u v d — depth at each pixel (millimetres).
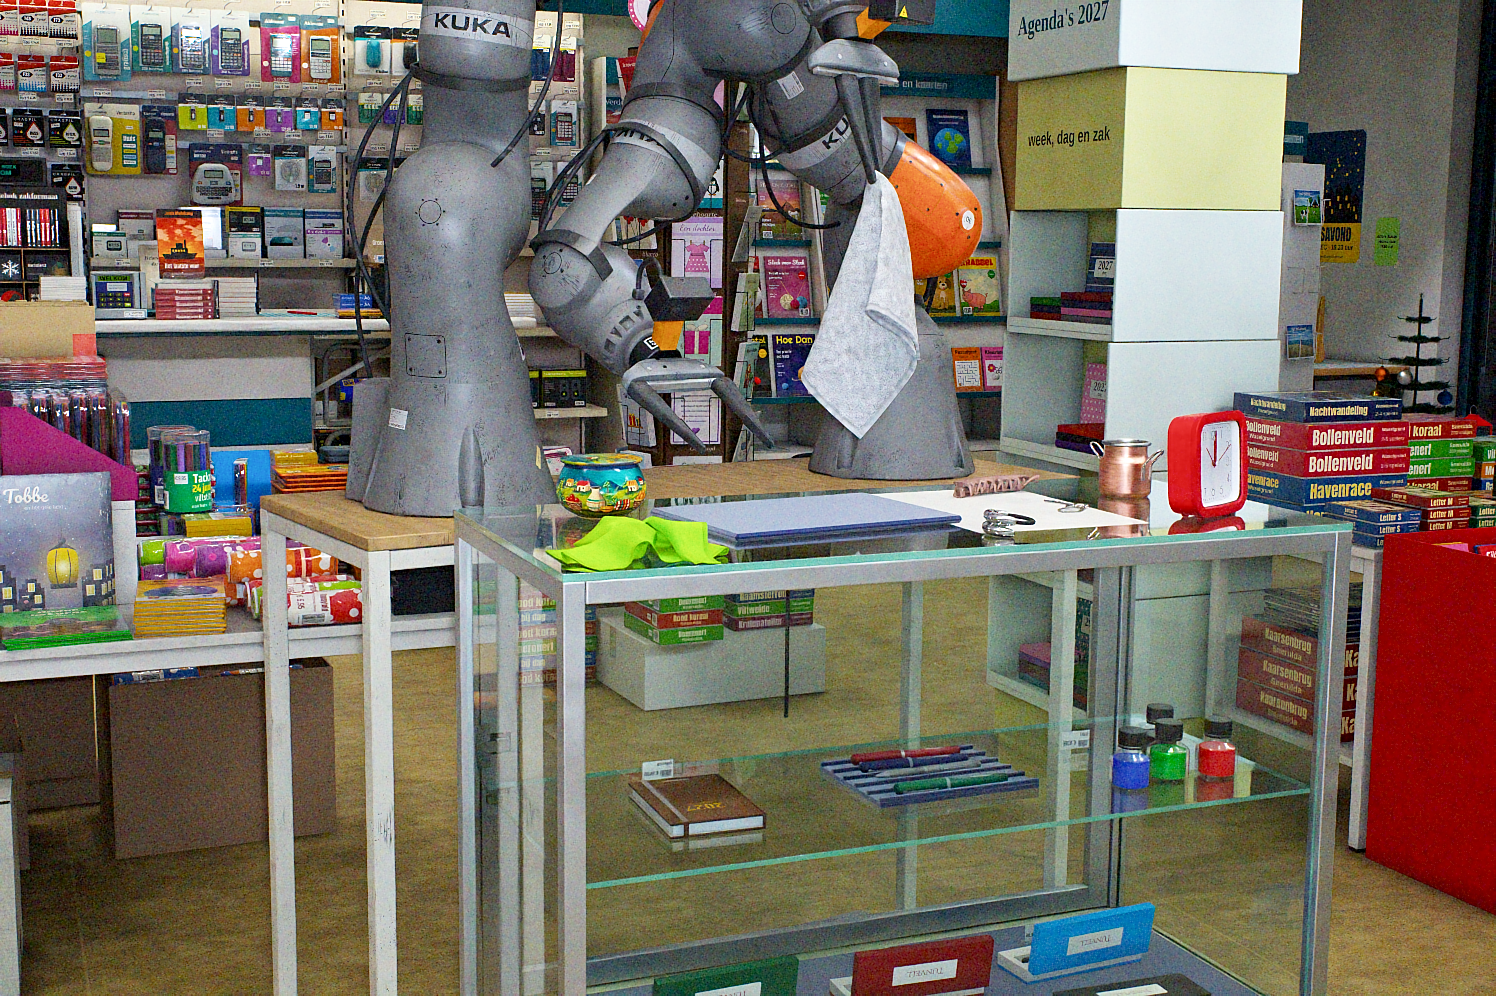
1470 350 7804
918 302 2616
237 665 4182
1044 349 4650
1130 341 4193
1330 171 8363
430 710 5001
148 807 3814
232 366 5872
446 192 2118
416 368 2177
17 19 6916
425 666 5506
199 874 3716
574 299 2168
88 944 3350
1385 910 3581
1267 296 4322
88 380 3559
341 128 7459
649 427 5608
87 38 7046
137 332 5482
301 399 5970
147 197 7390
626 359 2166
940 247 2493
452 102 2187
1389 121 8003
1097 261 4573
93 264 7069
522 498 2197
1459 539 3863
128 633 3009
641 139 2226
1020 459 4667
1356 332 8254
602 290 2180
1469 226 7773
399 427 2196
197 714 3831
